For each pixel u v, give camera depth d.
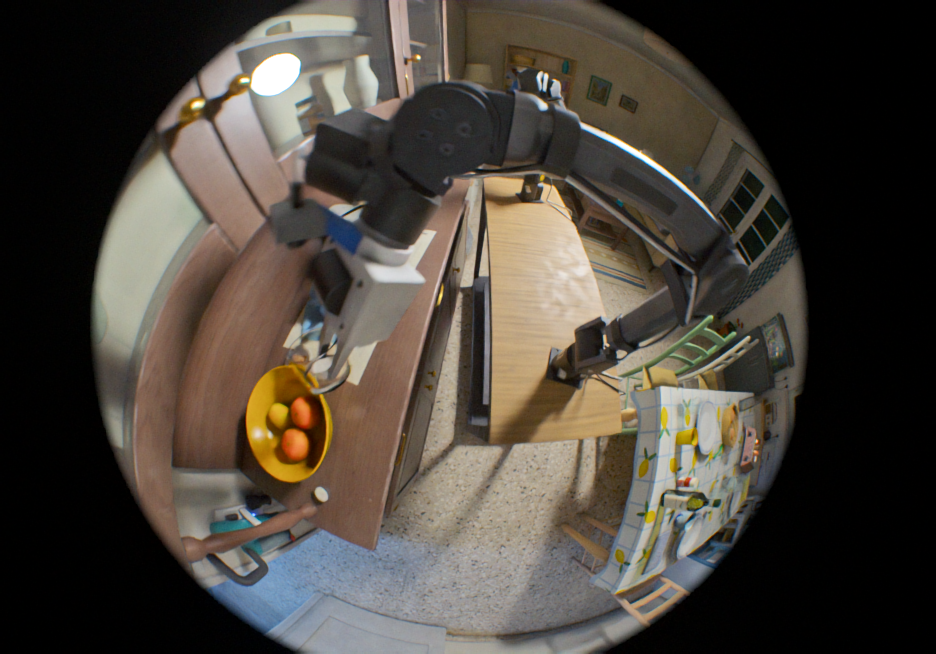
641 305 0.229
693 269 0.098
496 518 0.965
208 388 0.289
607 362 0.291
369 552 0.835
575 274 0.585
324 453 0.323
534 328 0.512
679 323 0.151
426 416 0.981
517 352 0.487
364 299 0.162
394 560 0.818
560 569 0.712
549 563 0.756
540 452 1.137
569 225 0.689
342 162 0.113
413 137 0.088
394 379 0.487
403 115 0.076
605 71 0.931
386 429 0.438
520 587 0.676
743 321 0.979
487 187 0.790
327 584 0.626
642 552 0.265
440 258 0.639
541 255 0.616
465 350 1.439
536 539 0.867
